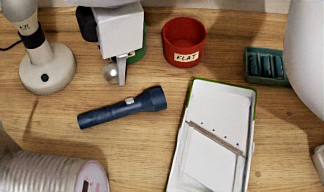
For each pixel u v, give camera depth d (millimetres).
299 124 497
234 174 435
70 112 515
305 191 425
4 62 587
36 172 346
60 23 615
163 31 544
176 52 534
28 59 542
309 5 180
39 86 517
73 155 467
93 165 391
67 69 538
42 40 491
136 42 421
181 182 420
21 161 355
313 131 488
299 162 455
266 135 486
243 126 486
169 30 577
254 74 543
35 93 532
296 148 470
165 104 492
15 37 631
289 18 201
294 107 518
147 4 589
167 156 467
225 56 590
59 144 478
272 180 439
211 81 514
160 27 616
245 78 546
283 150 469
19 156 367
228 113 502
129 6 372
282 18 574
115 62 528
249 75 557
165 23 606
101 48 401
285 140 480
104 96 535
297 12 189
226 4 578
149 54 594
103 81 555
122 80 523
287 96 532
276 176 443
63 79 533
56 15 596
